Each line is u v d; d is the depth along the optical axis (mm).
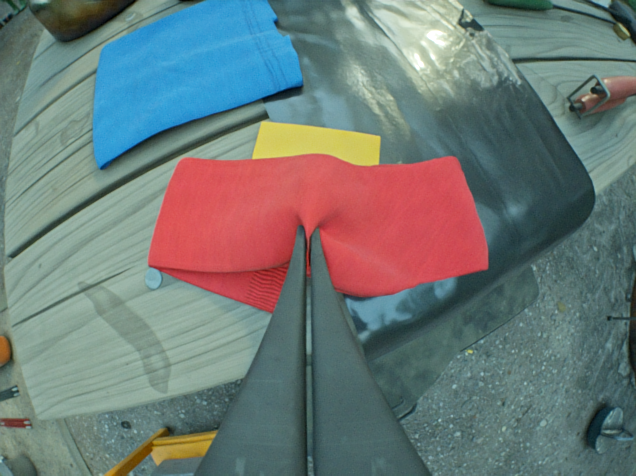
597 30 240
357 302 149
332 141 168
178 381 142
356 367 63
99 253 157
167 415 780
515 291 753
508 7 221
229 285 152
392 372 708
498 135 175
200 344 147
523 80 191
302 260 99
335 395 57
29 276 151
